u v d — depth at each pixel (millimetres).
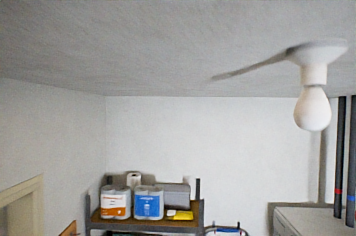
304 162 1516
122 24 250
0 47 350
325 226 1205
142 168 1582
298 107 336
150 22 243
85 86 934
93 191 1379
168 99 1551
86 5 205
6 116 701
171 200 1402
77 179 1171
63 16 230
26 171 793
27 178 798
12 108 725
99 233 1486
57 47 347
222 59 414
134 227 1213
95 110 1392
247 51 357
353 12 213
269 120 1518
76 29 267
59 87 991
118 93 1312
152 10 214
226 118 1534
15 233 834
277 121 1515
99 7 209
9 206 831
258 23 243
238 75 597
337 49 295
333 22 238
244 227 1558
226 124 1536
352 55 374
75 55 397
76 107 1150
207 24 247
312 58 314
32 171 824
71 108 1099
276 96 1400
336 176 1300
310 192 1522
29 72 590
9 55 403
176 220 1264
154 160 1575
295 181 1525
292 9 209
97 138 1430
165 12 218
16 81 740
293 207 1438
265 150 1528
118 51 366
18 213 830
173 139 1561
